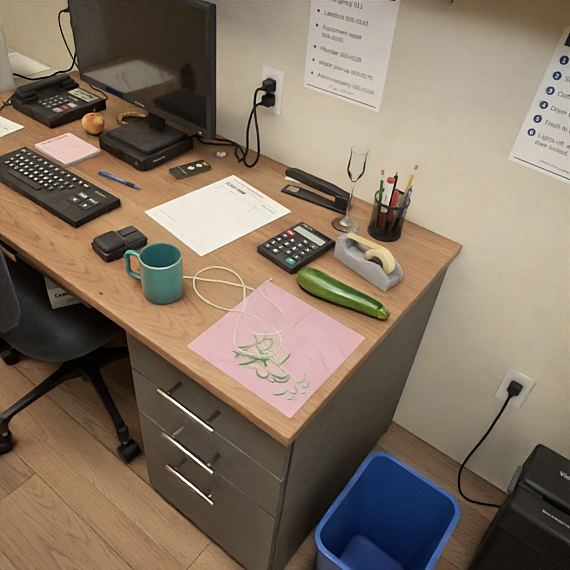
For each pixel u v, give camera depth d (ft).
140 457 5.335
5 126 5.115
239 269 3.825
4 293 3.597
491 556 4.327
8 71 5.691
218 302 3.561
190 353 3.220
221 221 4.231
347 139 4.446
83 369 5.472
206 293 3.616
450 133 3.881
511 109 3.545
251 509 3.771
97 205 4.164
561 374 4.295
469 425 5.196
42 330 4.387
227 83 4.948
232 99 5.007
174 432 3.742
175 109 4.435
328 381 3.139
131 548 4.693
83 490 5.045
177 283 3.445
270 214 4.351
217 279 3.729
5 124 5.144
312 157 4.764
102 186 4.484
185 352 3.223
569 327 4.054
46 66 6.416
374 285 3.803
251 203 4.449
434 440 5.613
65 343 4.333
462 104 3.726
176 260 3.532
